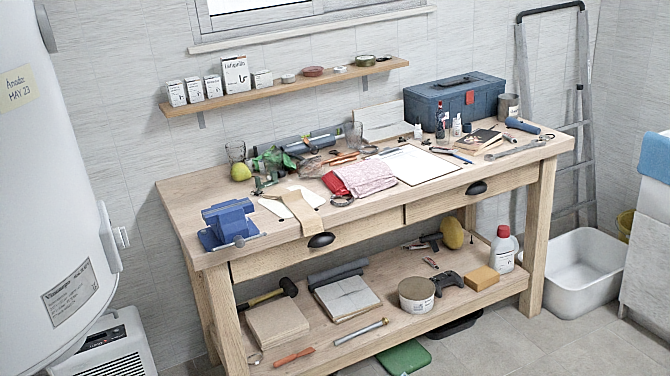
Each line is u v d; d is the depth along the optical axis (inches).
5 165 27.13
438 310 88.40
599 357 89.40
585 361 88.89
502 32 100.77
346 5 86.86
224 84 81.42
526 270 95.79
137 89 76.24
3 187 27.20
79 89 72.99
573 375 86.56
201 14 76.55
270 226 66.99
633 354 89.35
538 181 87.18
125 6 71.74
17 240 28.24
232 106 83.22
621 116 111.59
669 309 86.25
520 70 102.97
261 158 82.55
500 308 102.14
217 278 66.69
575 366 88.13
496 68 103.32
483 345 94.02
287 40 83.19
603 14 109.05
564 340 93.45
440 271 97.74
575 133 113.68
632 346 90.93
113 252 35.77
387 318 87.72
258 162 80.31
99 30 71.44
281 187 75.13
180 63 77.50
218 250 59.90
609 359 88.84
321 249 72.64
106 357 73.41
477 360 91.07
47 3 67.80
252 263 68.65
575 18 107.45
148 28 73.95
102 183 78.90
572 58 111.13
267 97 85.18
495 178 82.19
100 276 34.47
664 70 100.82
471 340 95.34
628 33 105.31
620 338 92.77
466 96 89.73
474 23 97.27
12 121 27.29
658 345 90.63
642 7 101.39
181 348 95.40
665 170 80.18
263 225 67.35
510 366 89.29
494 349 92.97
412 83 96.18
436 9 91.13
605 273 108.34
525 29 100.24
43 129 29.38
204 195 76.28
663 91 102.09
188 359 96.91
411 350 92.87
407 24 91.35
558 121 116.20
